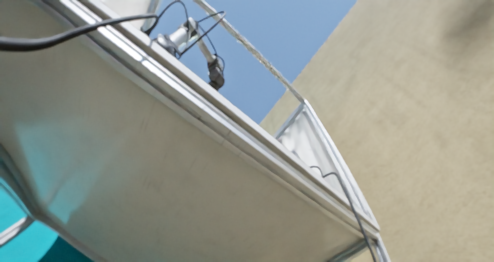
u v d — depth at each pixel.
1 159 0.329
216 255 0.556
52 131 0.296
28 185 0.417
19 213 0.587
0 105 0.255
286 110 2.004
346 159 1.016
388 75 0.978
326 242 0.531
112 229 0.497
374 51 1.175
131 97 0.268
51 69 0.225
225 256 0.560
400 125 0.786
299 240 0.512
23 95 0.245
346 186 0.711
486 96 0.426
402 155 0.717
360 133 1.006
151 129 0.300
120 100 0.270
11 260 0.520
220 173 0.357
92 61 0.232
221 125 0.261
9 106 0.256
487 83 0.437
